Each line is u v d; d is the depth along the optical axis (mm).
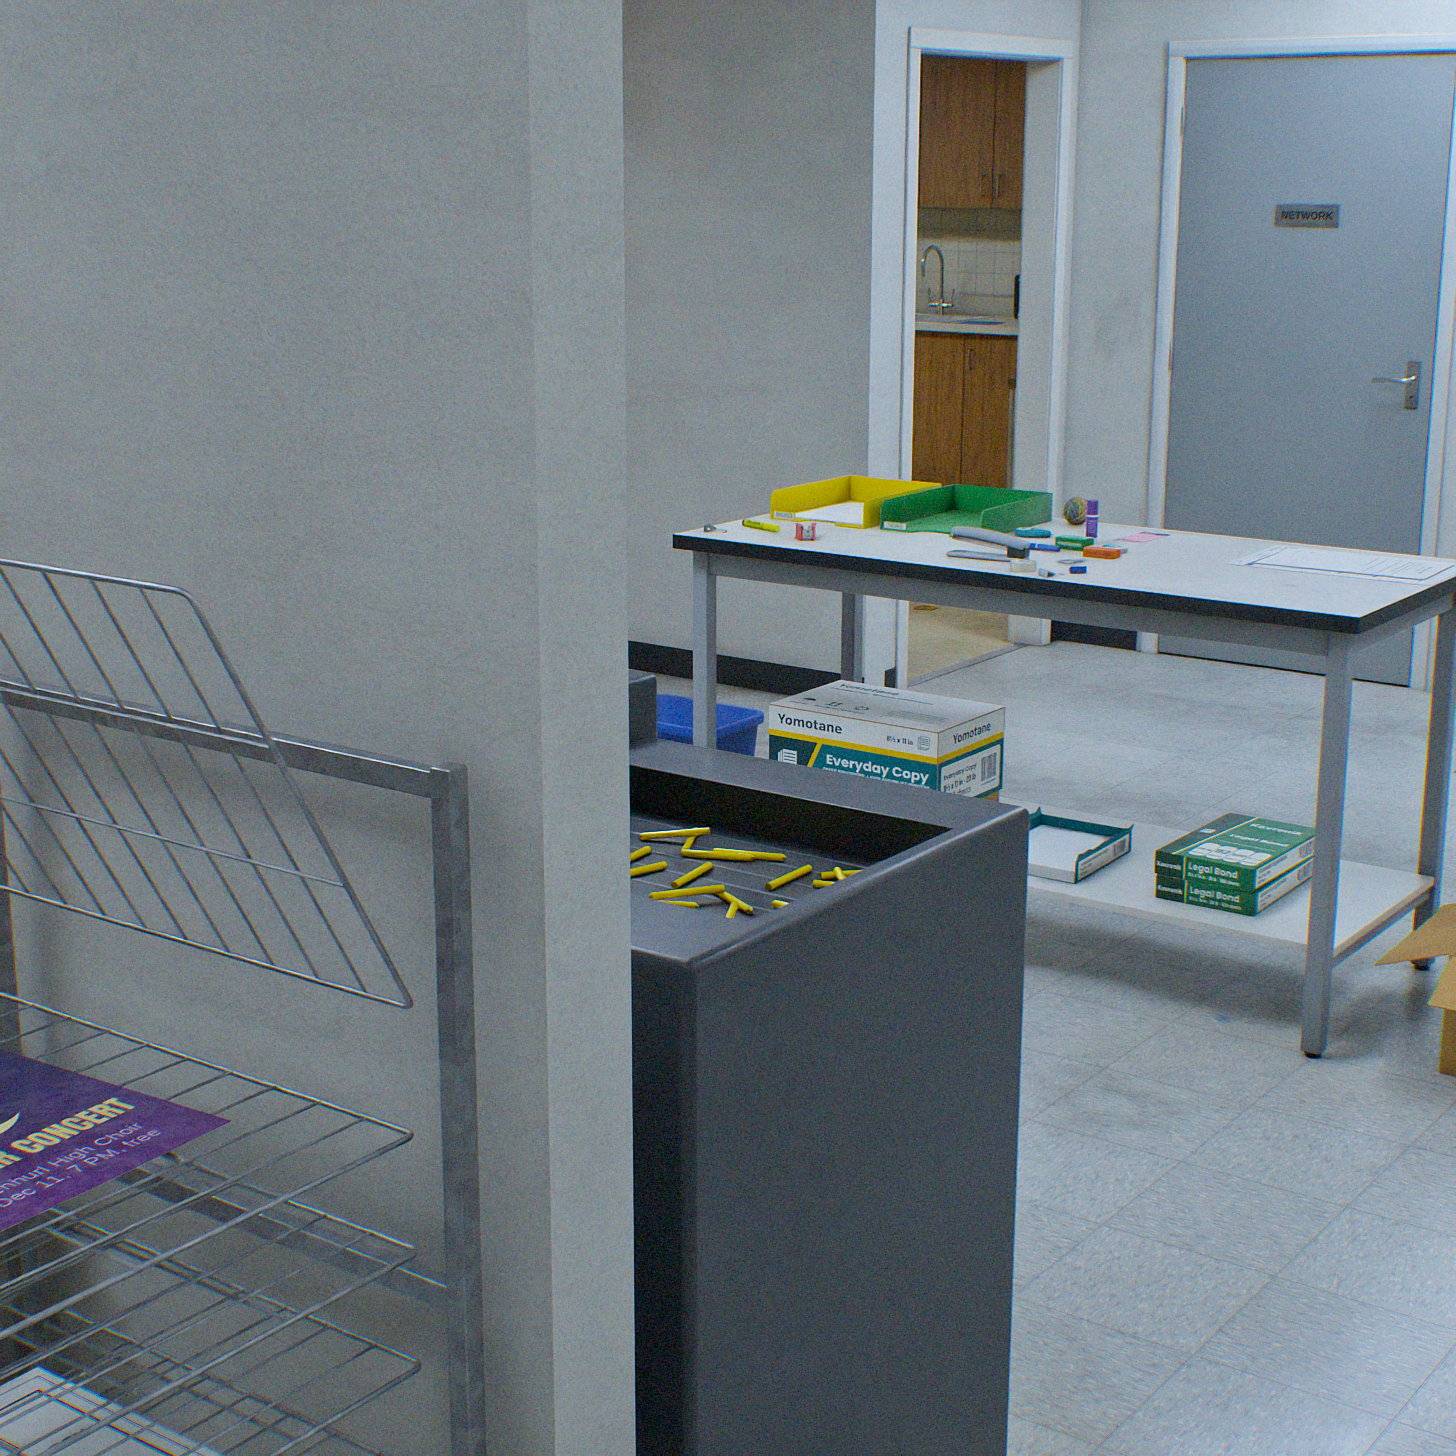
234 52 2010
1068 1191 3927
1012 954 2801
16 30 2175
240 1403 2399
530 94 1826
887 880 2530
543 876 1988
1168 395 7925
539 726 1955
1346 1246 3731
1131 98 7789
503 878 2017
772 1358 2478
